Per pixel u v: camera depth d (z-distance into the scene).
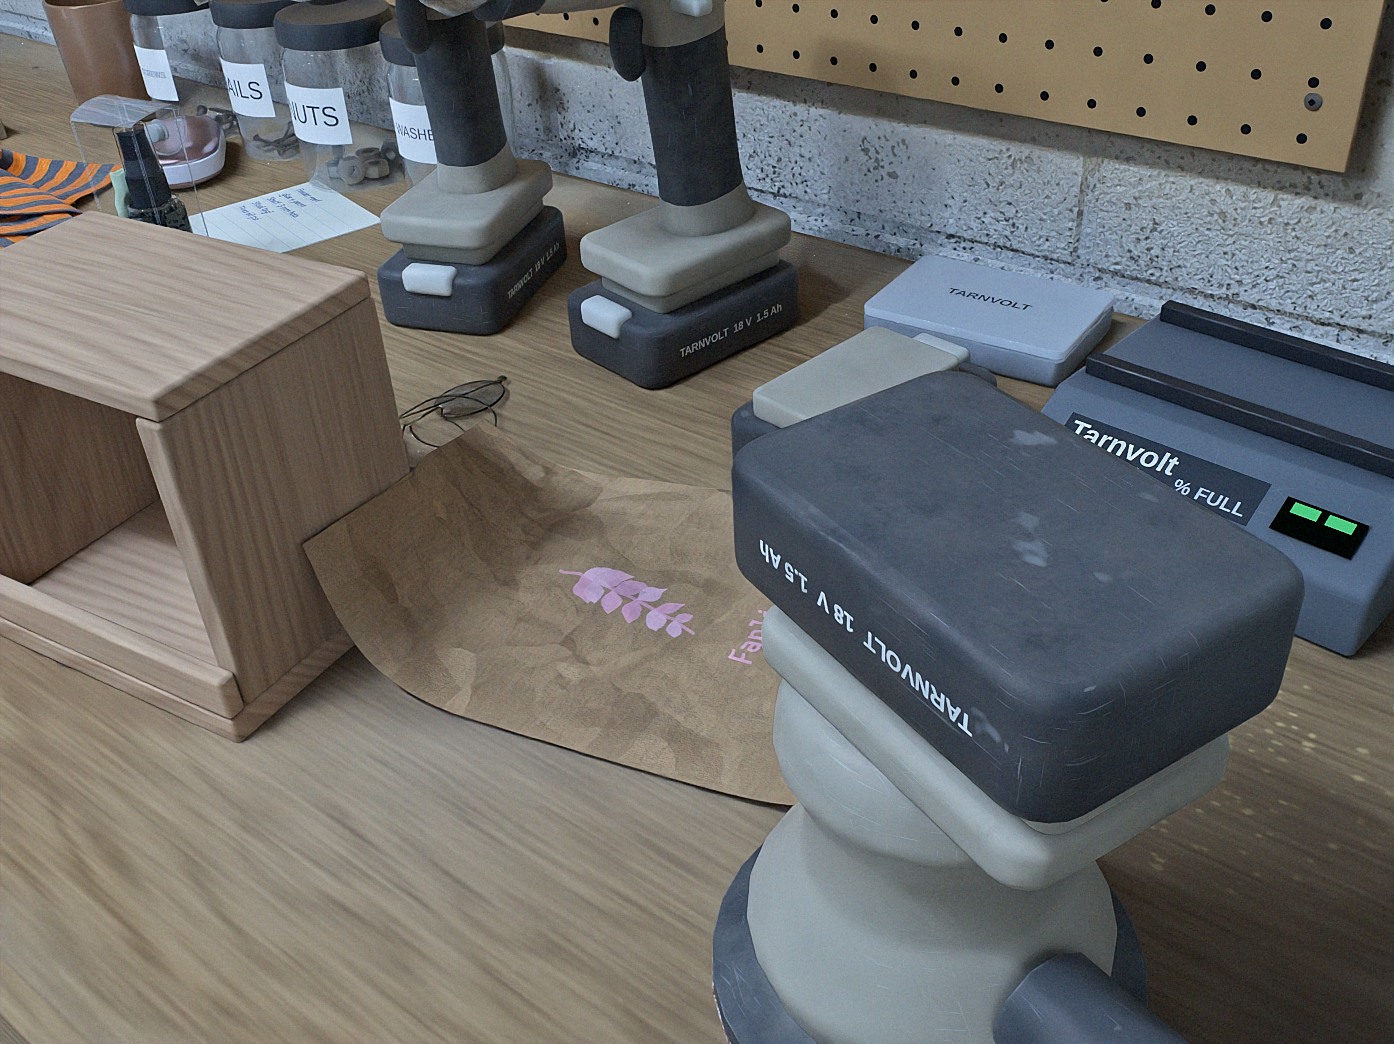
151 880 0.437
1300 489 0.503
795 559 0.295
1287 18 0.591
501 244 0.752
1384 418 0.531
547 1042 0.380
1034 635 0.251
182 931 0.419
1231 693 0.263
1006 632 0.252
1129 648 0.247
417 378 0.707
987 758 0.255
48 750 0.490
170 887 0.434
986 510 0.285
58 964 0.412
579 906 0.419
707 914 0.414
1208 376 0.566
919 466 0.300
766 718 0.478
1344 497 0.494
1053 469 0.296
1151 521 0.279
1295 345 0.568
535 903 0.421
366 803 0.460
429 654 0.510
